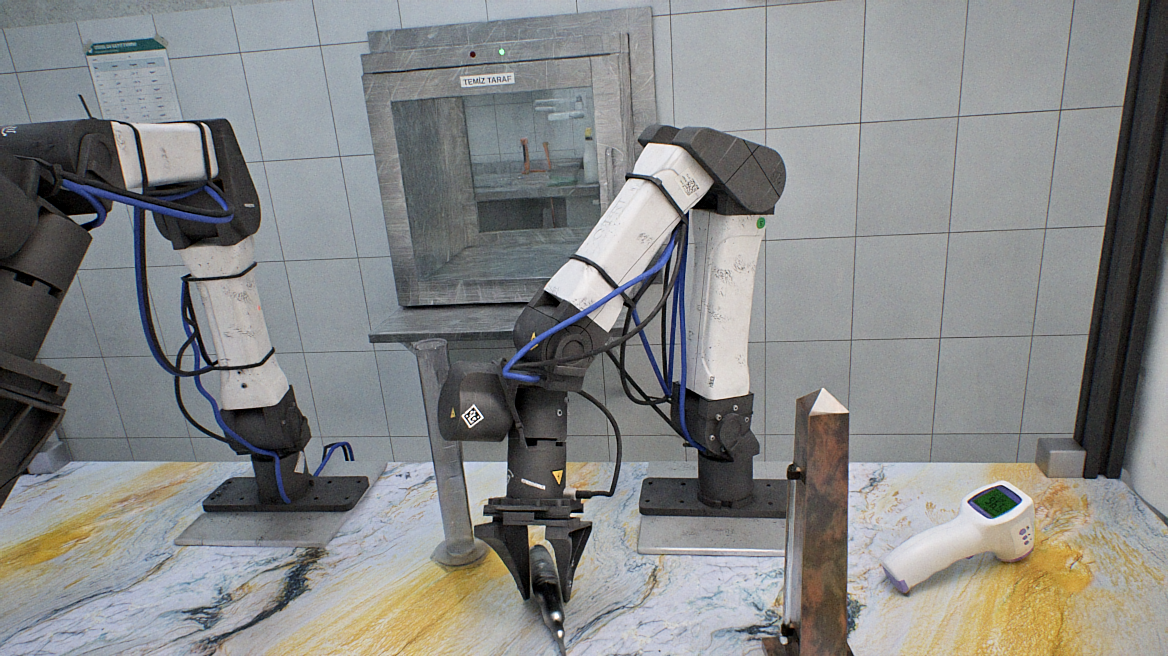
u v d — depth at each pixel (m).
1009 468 0.950
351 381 2.078
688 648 0.703
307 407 2.125
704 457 0.877
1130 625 0.689
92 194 0.563
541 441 0.726
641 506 0.898
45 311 0.553
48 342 2.169
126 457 2.270
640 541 0.850
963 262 1.753
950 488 0.918
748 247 0.794
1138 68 0.784
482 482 1.016
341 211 1.917
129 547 0.932
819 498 0.587
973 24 1.589
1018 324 1.783
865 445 1.937
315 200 1.916
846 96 1.668
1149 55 0.760
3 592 0.865
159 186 0.815
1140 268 0.830
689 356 0.843
